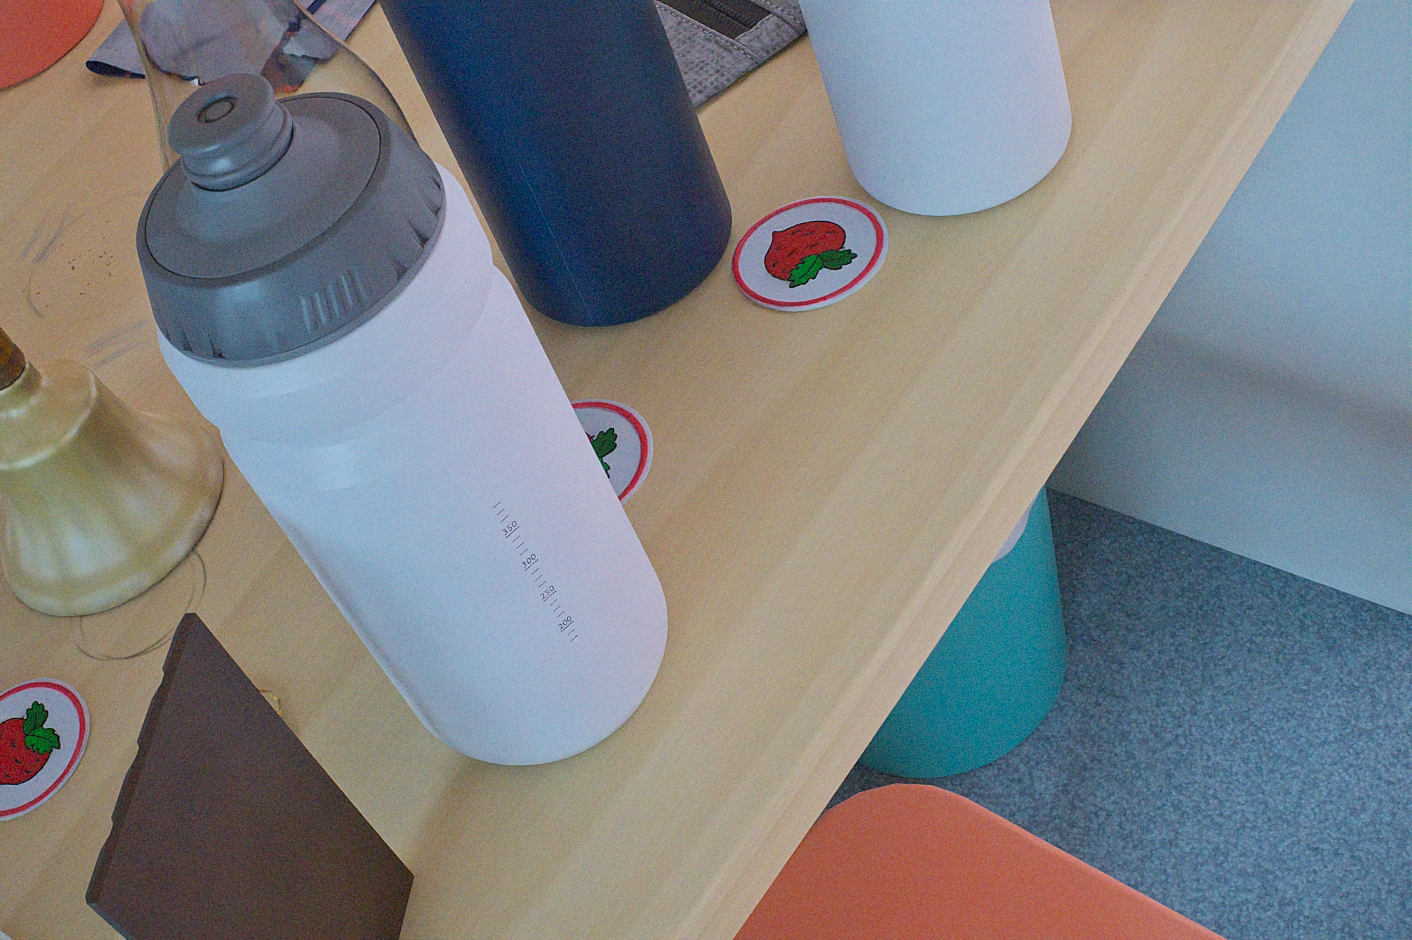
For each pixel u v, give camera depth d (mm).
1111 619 1313
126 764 537
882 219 594
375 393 385
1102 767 1240
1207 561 1320
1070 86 613
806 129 634
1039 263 566
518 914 470
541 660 457
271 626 556
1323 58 927
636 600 478
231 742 408
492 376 408
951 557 508
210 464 600
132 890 367
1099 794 1228
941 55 537
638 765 490
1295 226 1033
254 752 417
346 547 419
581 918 465
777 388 562
